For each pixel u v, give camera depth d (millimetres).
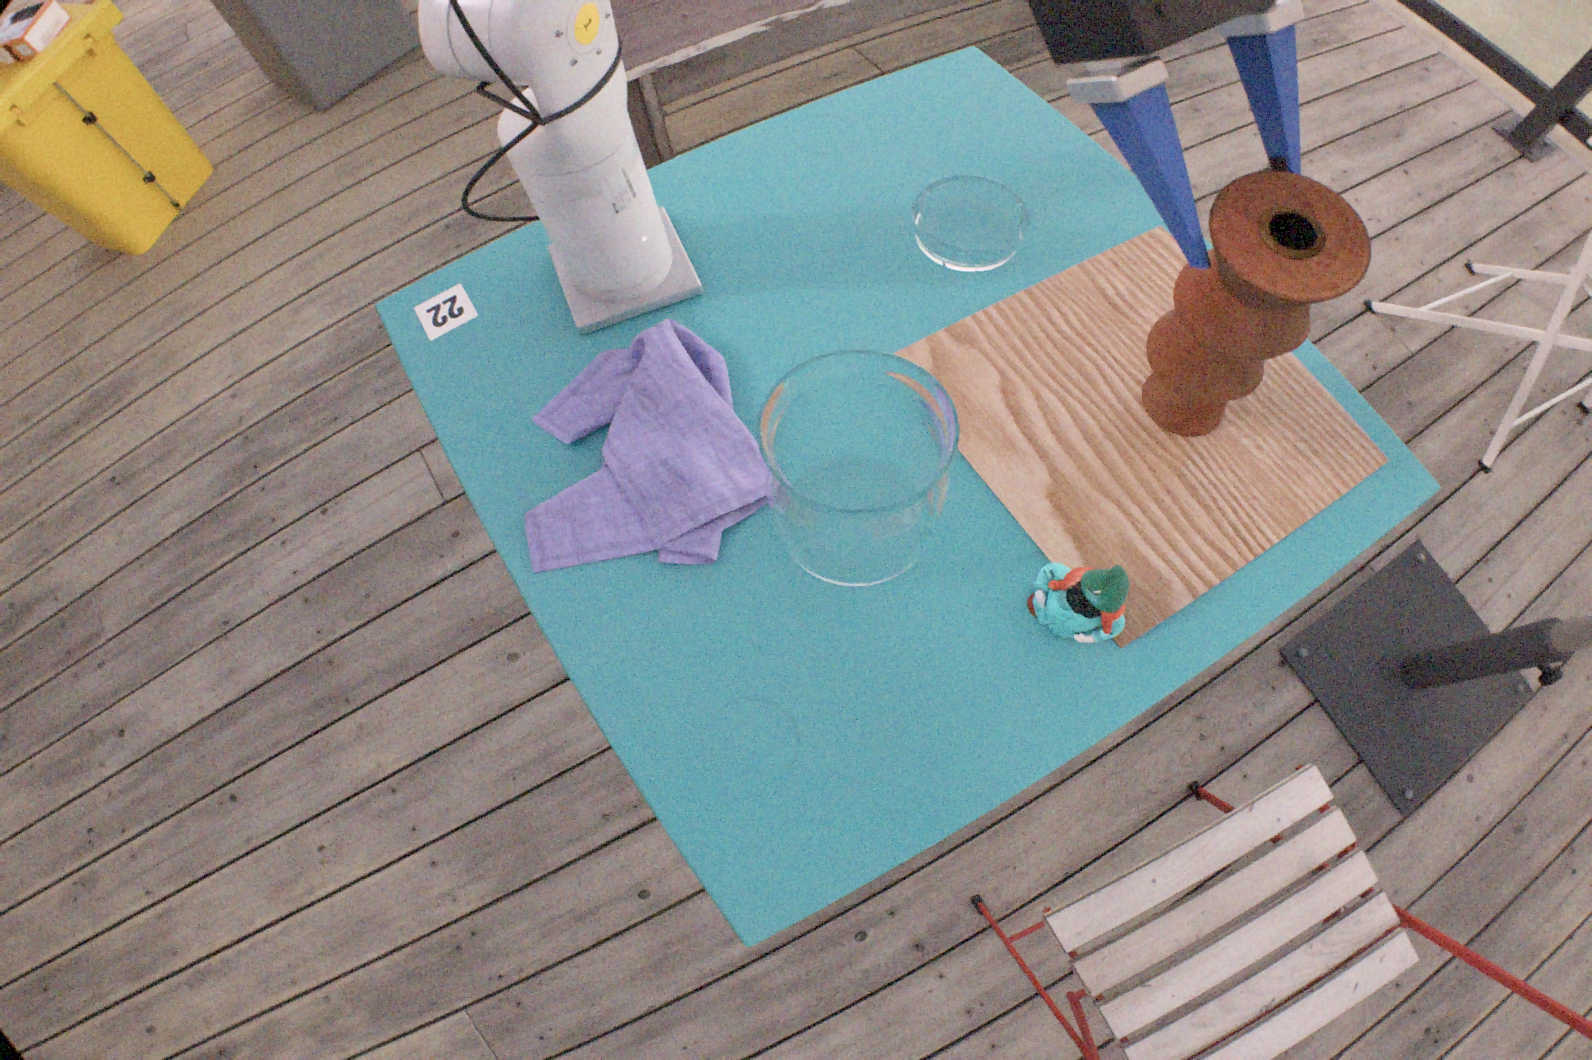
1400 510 628
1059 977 1148
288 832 1245
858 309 698
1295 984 736
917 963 1161
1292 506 628
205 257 1672
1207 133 1740
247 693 1319
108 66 1359
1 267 1714
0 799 1222
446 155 1745
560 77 437
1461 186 1708
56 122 1311
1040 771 564
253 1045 1086
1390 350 1530
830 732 576
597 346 689
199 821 1224
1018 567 616
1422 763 1234
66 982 1105
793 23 1472
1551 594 1341
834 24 1525
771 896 536
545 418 664
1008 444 649
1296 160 340
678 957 1166
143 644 1340
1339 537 621
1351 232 327
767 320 695
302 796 1246
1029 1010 1130
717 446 635
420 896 1193
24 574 1391
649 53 1229
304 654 1336
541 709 1304
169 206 1698
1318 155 1726
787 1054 1111
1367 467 640
